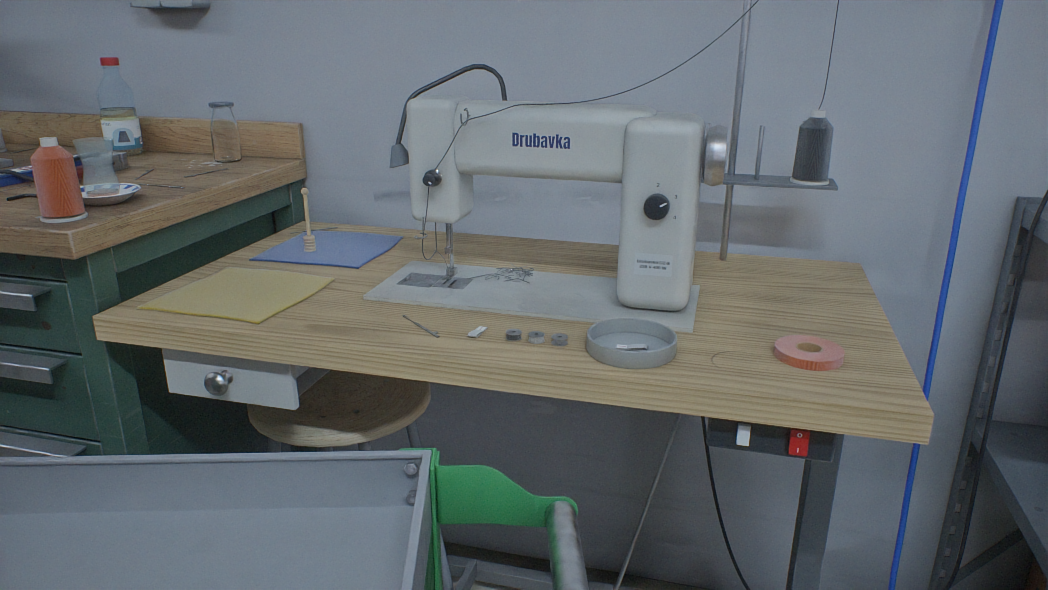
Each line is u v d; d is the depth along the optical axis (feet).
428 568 2.113
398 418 3.900
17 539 2.138
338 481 2.254
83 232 3.353
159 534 2.162
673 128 3.152
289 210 5.029
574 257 4.311
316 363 3.191
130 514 2.249
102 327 3.430
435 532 2.228
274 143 5.013
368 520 2.227
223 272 3.992
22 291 3.503
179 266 4.242
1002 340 4.298
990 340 4.240
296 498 2.268
